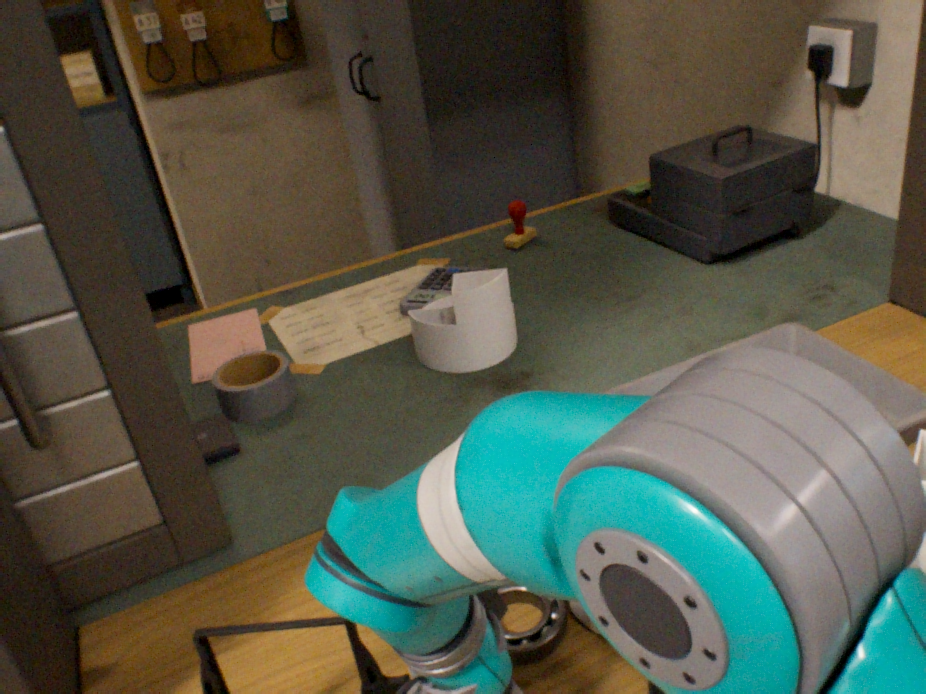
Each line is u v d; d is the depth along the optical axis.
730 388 0.240
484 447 0.299
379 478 0.919
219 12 2.658
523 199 2.216
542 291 1.267
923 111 0.984
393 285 1.347
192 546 0.815
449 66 1.985
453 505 0.314
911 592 0.225
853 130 1.369
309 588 0.448
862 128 1.351
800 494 0.212
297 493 0.914
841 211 1.392
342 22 2.401
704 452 0.217
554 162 2.213
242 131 2.846
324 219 3.095
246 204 2.948
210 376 1.157
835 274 1.203
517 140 2.140
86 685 0.719
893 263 1.094
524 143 2.152
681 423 0.230
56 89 0.616
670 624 0.222
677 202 1.277
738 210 1.206
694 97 1.713
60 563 0.767
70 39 3.446
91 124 3.195
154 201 3.403
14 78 0.602
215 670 0.579
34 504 0.733
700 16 1.620
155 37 2.542
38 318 0.684
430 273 1.337
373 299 1.311
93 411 0.724
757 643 0.206
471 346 1.072
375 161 2.540
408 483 0.375
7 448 0.705
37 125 0.620
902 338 1.038
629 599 0.231
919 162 1.011
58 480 0.734
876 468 0.227
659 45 1.765
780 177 1.232
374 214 2.752
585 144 2.175
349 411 1.043
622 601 0.234
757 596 0.202
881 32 1.263
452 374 1.090
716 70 1.626
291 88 2.862
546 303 1.231
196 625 0.764
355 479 0.923
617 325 1.150
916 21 1.205
